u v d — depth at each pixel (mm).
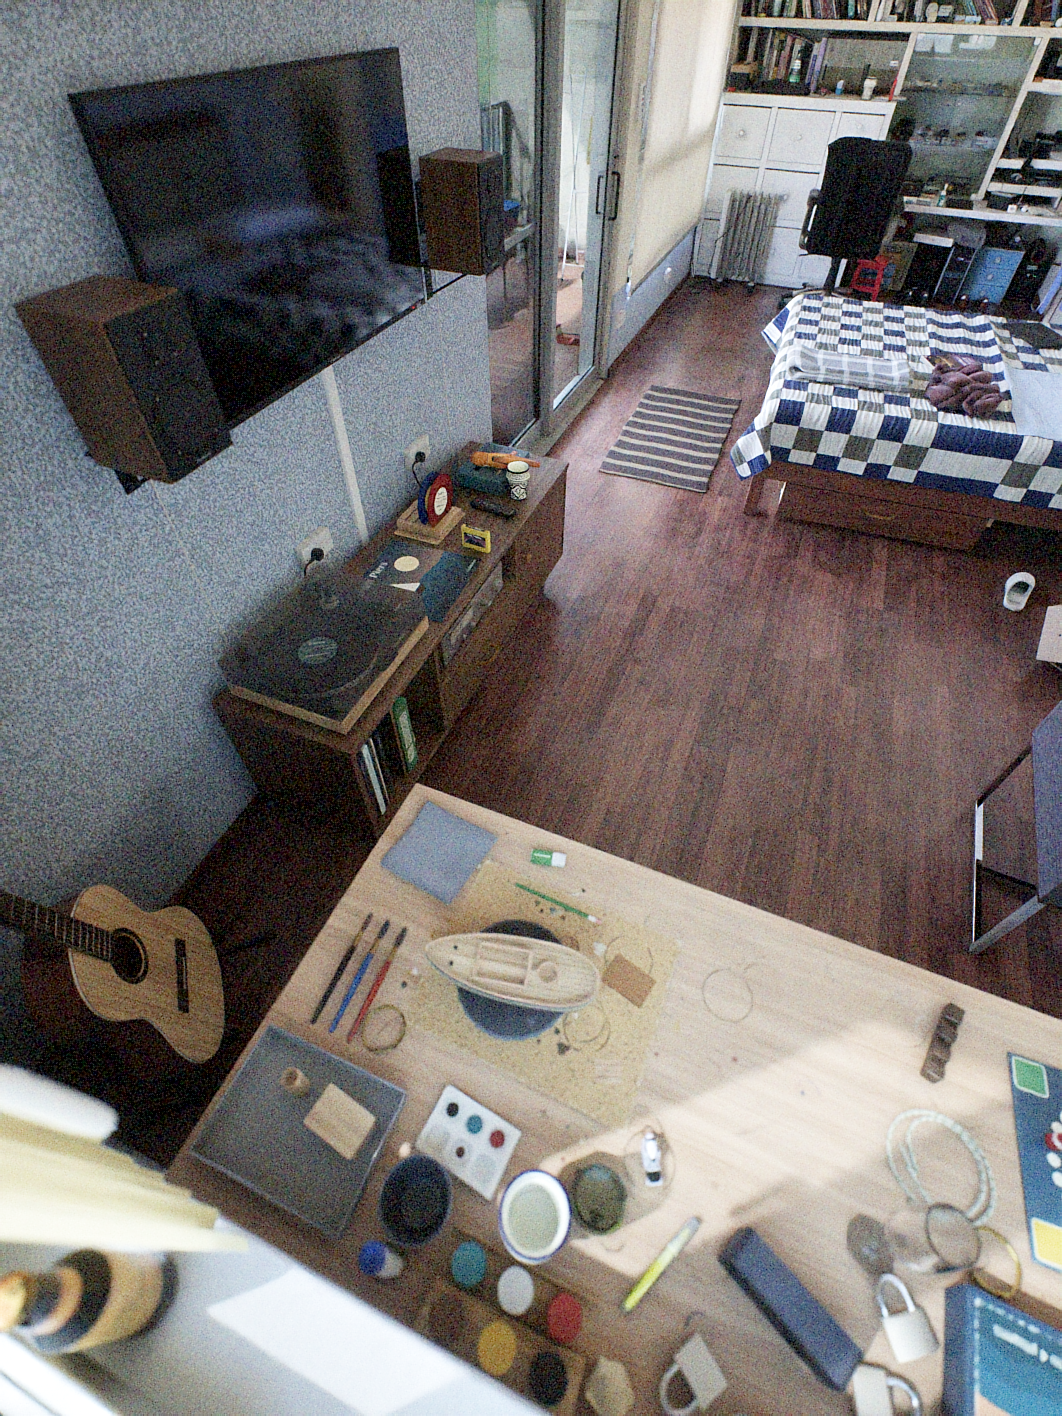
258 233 1372
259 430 1633
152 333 1044
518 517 2248
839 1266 810
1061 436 2625
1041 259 5102
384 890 1132
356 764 1629
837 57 4920
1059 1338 727
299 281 1514
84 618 1344
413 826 1207
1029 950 1824
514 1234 818
